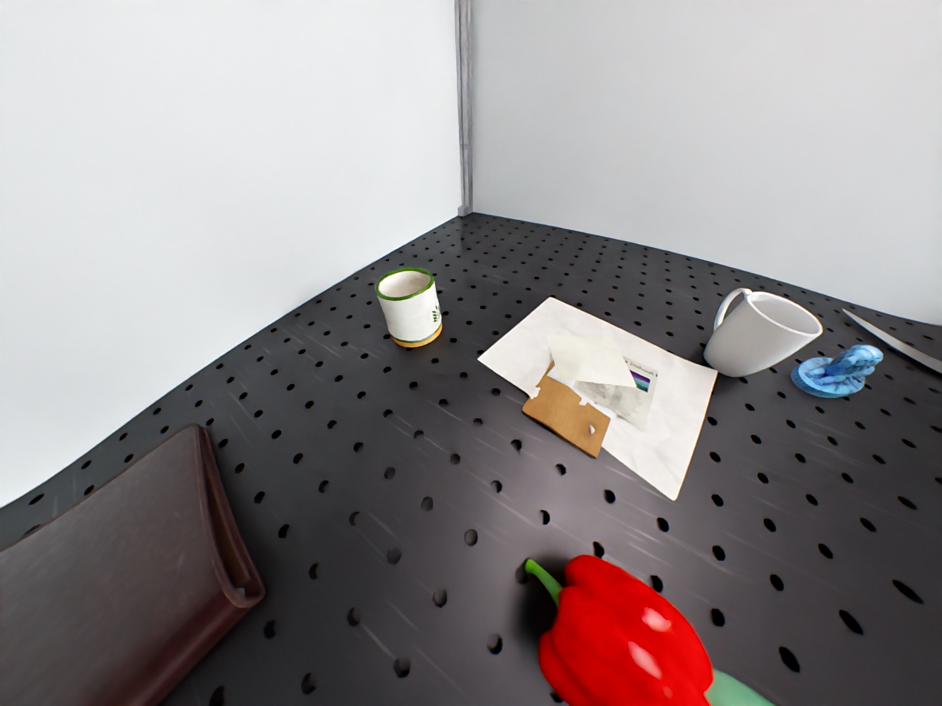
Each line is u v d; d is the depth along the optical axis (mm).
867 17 242
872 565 154
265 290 384
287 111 305
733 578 161
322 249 443
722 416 261
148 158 213
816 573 155
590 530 196
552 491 219
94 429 245
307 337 382
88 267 204
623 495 213
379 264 552
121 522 176
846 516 178
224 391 310
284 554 187
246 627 151
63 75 155
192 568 150
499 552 188
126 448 249
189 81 212
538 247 593
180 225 262
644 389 292
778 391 279
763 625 140
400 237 604
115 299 232
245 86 254
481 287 467
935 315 350
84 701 105
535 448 248
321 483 231
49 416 208
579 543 190
